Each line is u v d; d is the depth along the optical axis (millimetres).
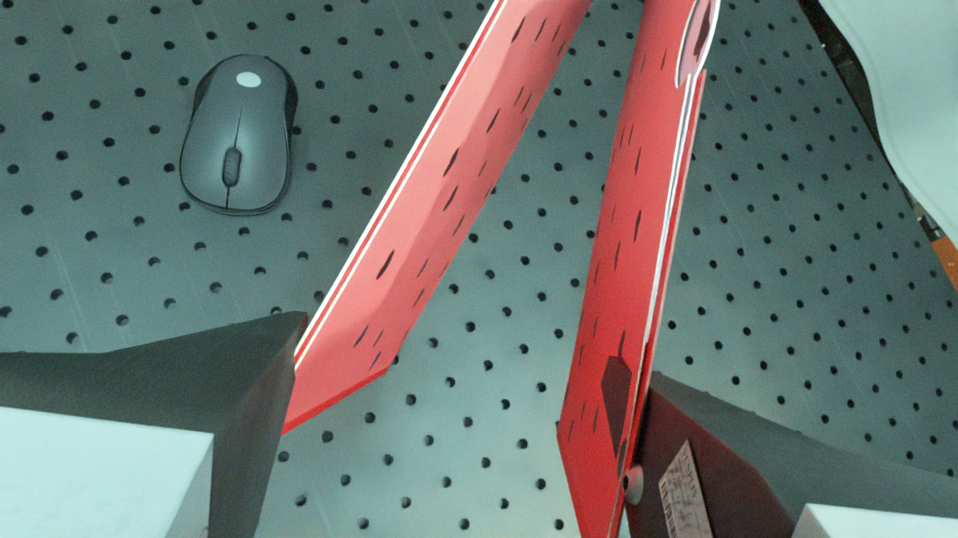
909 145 542
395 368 415
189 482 53
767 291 498
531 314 446
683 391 107
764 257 505
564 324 450
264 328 102
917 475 82
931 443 501
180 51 431
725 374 471
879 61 565
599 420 142
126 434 56
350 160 441
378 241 117
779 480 73
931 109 519
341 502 388
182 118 421
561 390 438
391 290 154
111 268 388
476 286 442
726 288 489
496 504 410
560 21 182
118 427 57
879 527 64
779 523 69
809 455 83
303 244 420
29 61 406
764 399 474
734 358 477
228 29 443
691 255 489
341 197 434
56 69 408
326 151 439
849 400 495
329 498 387
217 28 441
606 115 502
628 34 529
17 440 53
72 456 53
